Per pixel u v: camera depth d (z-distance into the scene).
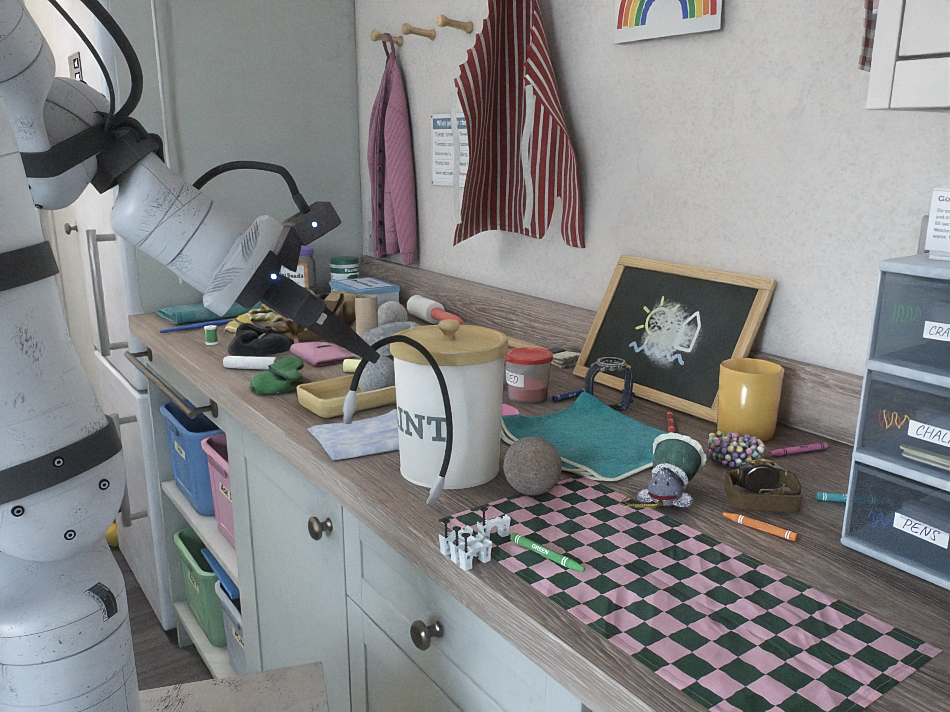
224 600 1.666
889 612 0.676
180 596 2.020
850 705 0.563
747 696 0.573
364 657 1.030
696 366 1.173
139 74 0.509
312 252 1.951
